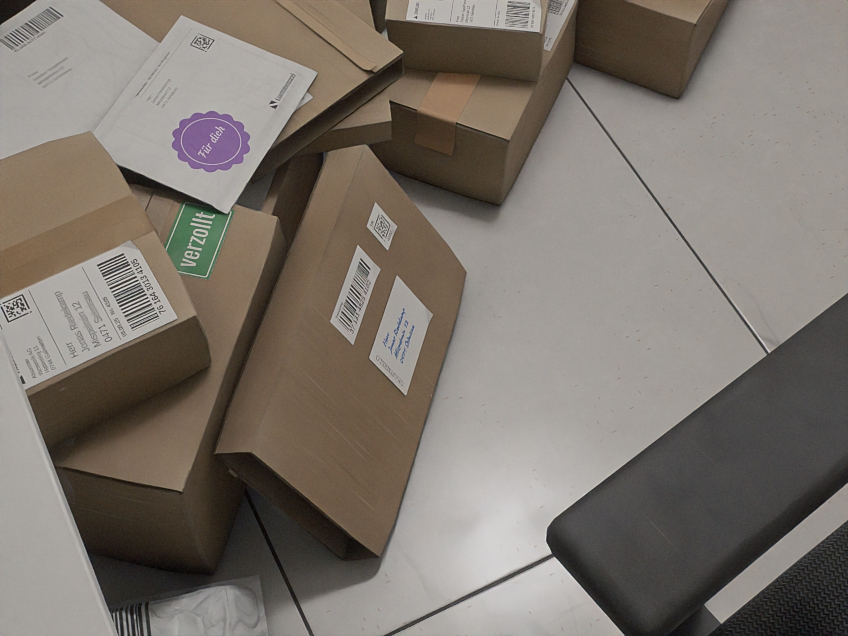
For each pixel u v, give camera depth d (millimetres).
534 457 1400
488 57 1482
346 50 1416
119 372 1121
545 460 1399
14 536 587
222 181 1294
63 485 1177
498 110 1480
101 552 1320
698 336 1481
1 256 1137
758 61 1700
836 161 1615
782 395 688
